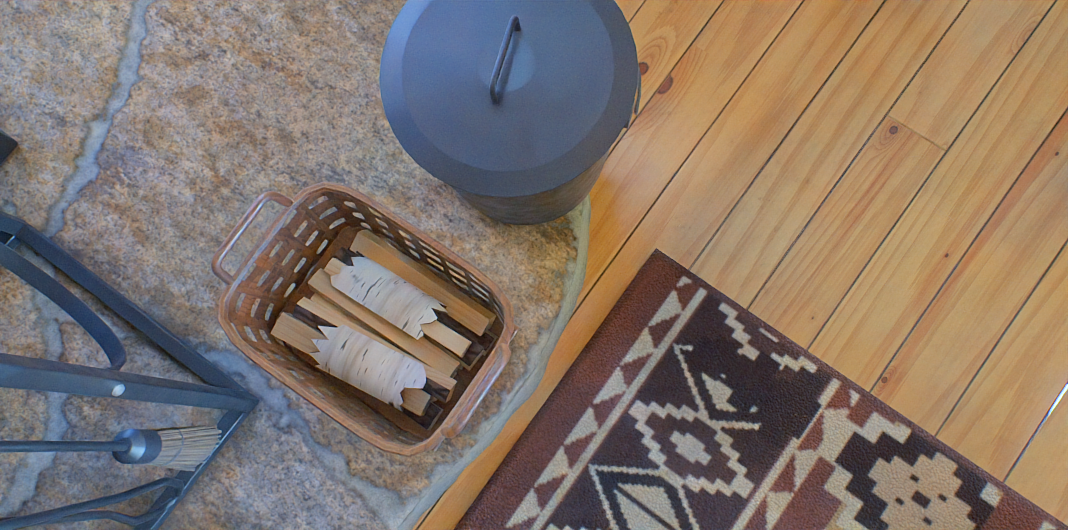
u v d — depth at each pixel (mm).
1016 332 1135
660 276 1168
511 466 1130
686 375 1140
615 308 1163
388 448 962
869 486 1101
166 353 1145
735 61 1230
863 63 1218
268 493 1101
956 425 1117
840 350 1143
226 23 1232
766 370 1135
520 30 918
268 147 1193
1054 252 1152
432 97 916
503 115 903
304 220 1073
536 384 1149
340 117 1195
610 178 1207
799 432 1118
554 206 1045
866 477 1103
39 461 1129
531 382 1133
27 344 1158
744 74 1225
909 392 1128
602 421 1134
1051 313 1137
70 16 1245
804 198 1185
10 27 1249
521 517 1117
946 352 1135
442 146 908
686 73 1231
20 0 1256
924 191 1178
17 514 1115
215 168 1191
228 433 1099
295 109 1200
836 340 1146
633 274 1178
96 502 870
